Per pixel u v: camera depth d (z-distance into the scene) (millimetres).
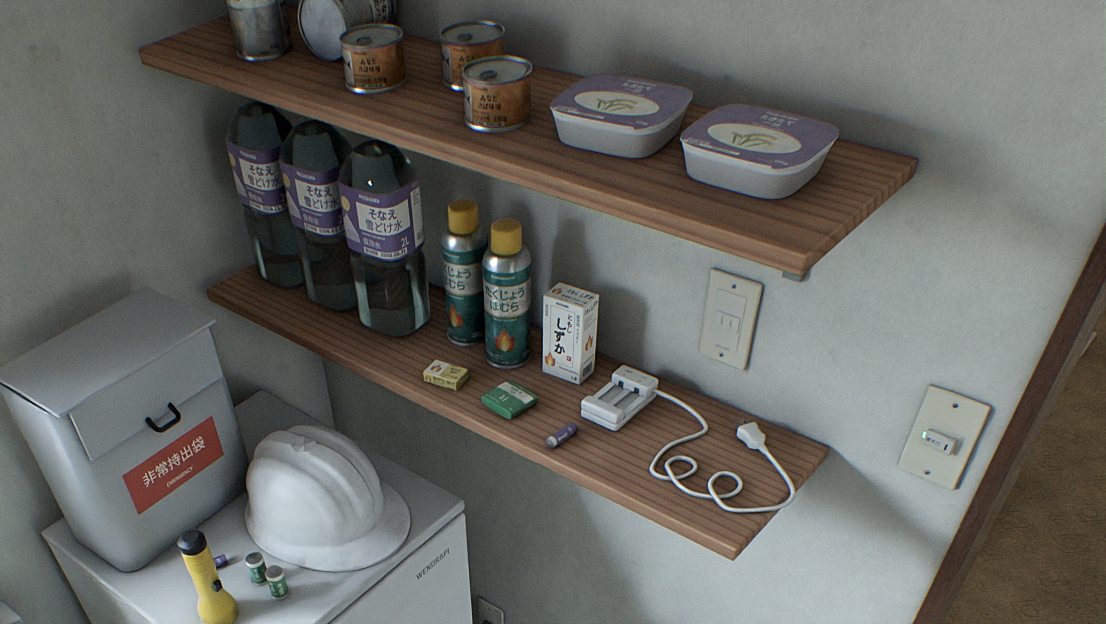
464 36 1087
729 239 845
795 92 960
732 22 961
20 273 1334
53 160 1295
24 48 1201
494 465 1702
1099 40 774
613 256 1241
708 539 1096
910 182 938
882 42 881
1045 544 2507
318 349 1421
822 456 1178
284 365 1811
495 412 1276
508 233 1203
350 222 1308
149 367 1263
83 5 1230
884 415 1112
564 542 1698
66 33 1230
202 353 1324
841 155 928
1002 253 920
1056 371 944
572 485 1585
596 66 1093
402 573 1442
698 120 919
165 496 1401
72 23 1230
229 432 1446
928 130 899
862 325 1063
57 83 1251
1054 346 931
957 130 882
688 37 1001
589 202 924
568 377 1308
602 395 1261
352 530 1401
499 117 1006
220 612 1322
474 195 1342
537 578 1830
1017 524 2562
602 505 1563
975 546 1183
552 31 1104
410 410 1778
